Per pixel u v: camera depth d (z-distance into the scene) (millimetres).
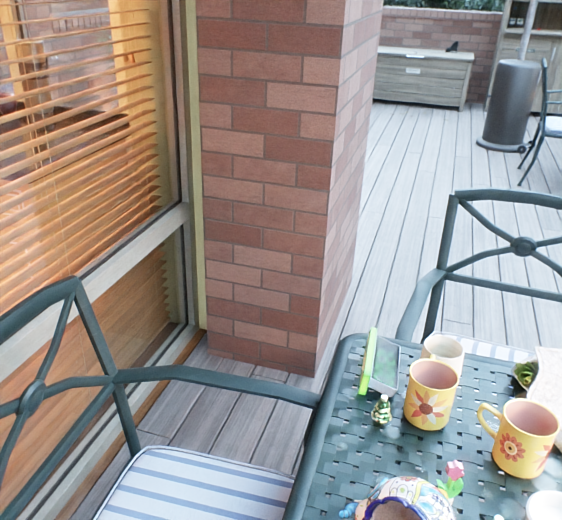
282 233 1973
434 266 3113
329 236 1996
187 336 2385
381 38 7062
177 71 1933
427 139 5464
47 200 1597
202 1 1691
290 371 2252
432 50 6841
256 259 2056
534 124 6167
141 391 2054
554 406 1048
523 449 883
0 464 908
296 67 1696
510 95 4960
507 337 2529
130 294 2132
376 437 986
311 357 2187
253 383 1195
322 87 1699
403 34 6965
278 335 2186
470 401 1077
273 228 1975
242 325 2218
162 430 1954
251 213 1974
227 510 1132
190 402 2083
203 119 1866
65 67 1573
